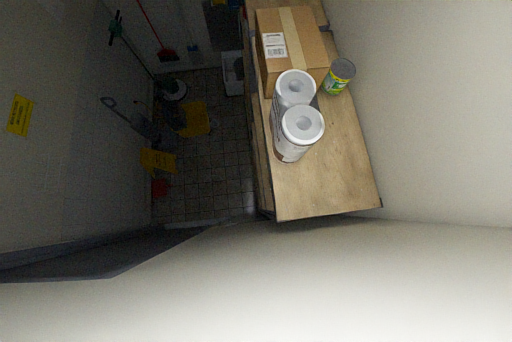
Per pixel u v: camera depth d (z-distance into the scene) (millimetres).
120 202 1786
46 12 1144
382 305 151
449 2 334
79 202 1323
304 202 621
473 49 311
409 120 479
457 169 371
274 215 647
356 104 705
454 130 368
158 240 1343
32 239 968
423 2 387
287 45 591
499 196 299
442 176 406
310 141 434
